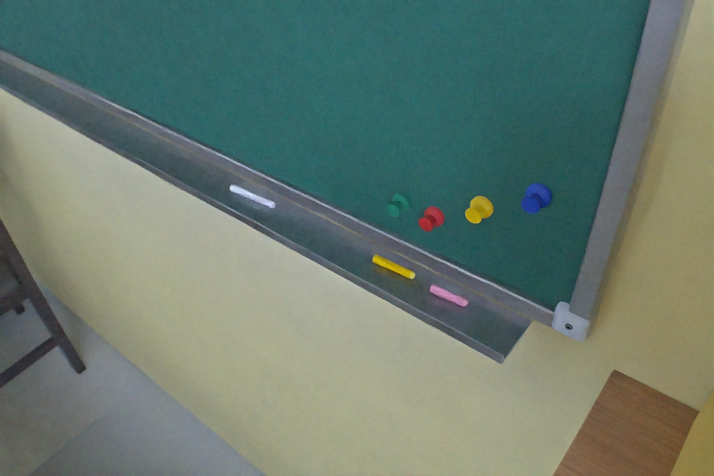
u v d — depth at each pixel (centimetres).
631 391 54.8
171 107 80.9
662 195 43.9
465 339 54.9
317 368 102.6
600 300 52.0
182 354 153.2
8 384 194.6
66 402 188.5
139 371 196.8
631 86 38.3
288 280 91.2
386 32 49.9
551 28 40.5
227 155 77.6
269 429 140.5
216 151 78.5
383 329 80.9
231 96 70.0
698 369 50.4
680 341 50.1
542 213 49.9
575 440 51.4
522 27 41.8
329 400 107.0
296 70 60.0
